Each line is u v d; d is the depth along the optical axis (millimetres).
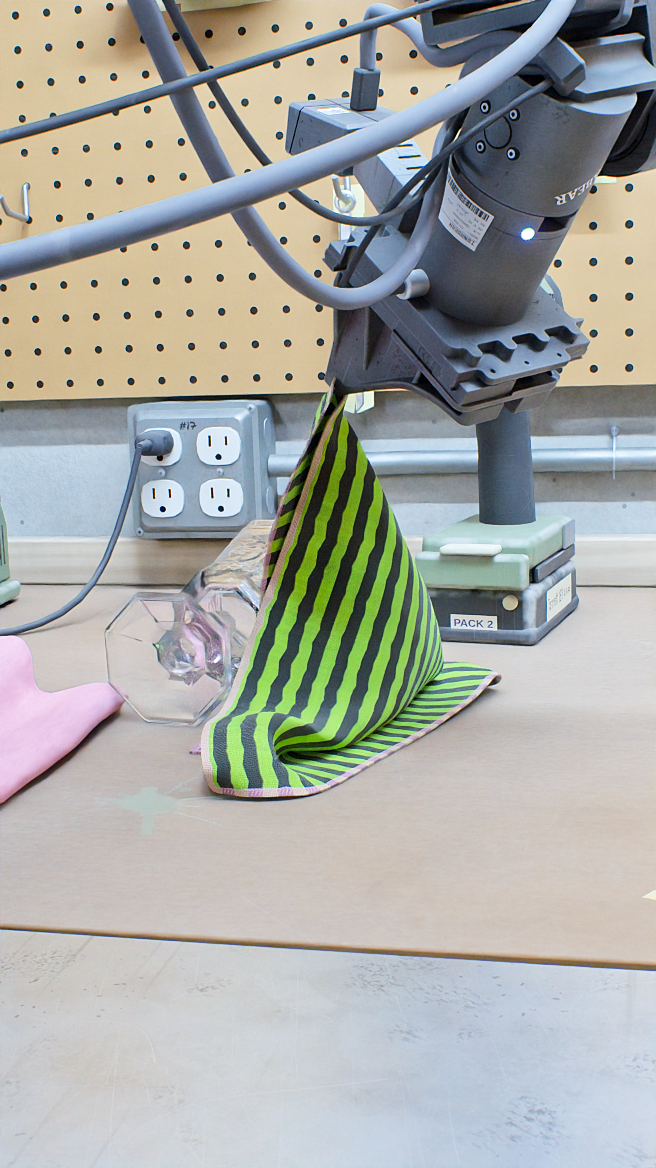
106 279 1097
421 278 584
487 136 539
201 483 1068
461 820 577
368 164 618
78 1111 324
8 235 1107
